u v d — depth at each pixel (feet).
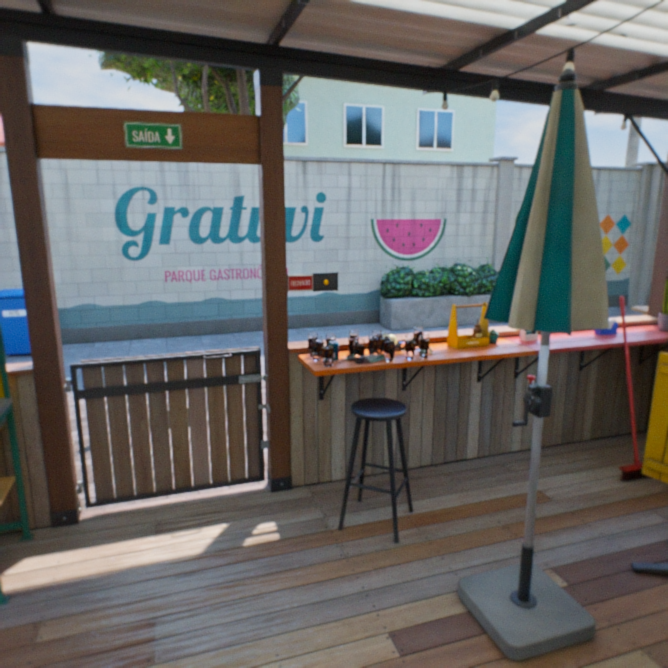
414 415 12.567
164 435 11.079
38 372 9.823
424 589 8.703
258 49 9.993
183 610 8.258
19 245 9.317
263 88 10.035
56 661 7.317
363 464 11.028
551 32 9.619
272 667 7.209
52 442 10.147
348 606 8.330
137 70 33.553
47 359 9.826
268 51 10.054
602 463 13.108
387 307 28.660
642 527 10.425
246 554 9.622
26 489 10.211
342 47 10.711
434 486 12.021
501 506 11.183
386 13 9.113
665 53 10.484
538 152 6.849
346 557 9.536
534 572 8.735
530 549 7.841
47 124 9.222
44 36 8.928
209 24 9.816
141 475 11.099
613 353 14.084
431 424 12.763
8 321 22.869
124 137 9.628
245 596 8.558
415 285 28.845
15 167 9.065
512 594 8.194
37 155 9.271
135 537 10.155
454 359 11.045
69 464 10.325
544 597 8.162
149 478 11.164
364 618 8.081
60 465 10.277
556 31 9.613
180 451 11.253
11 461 10.026
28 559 9.505
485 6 8.584
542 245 6.735
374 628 7.884
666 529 10.342
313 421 11.791
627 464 13.051
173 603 8.408
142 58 32.379
